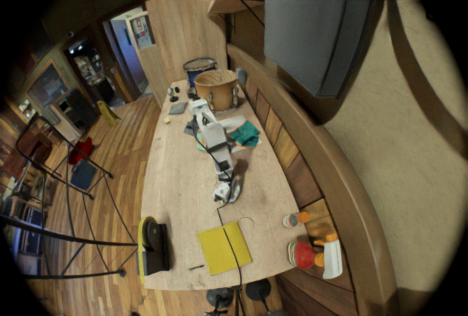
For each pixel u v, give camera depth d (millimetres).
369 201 155
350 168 196
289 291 533
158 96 1745
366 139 159
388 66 80
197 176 500
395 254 81
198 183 483
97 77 3932
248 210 423
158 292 697
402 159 95
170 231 377
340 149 222
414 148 73
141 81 2659
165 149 583
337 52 100
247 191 463
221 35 816
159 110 2187
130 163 1500
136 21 2024
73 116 1643
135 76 2344
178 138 622
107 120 1874
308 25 113
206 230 385
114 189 1269
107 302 475
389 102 100
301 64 169
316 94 156
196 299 702
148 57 1219
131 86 2294
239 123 674
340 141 222
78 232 853
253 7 367
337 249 161
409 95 65
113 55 1523
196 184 481
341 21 67
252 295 716
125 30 1613
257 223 397
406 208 83
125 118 2146
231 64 1091
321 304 243
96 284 559
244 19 502
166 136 634
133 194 1250
